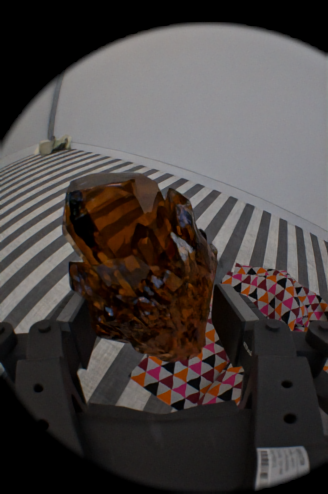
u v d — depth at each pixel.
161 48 0.398
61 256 0.252
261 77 0.406
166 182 0.519
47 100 0.520
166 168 0.605
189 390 0.178
